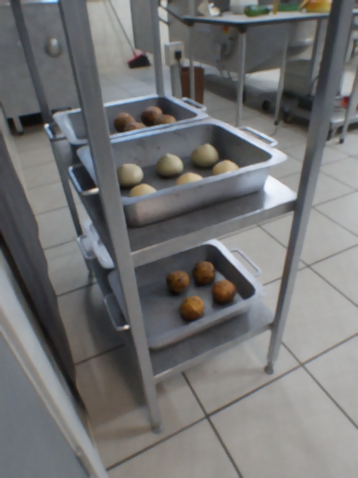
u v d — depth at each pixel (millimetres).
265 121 2520
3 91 2317
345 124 2049
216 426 808
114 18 4089
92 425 823
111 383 910
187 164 727
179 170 670
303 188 569
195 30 3185
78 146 728
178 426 812
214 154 694
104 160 377
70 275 1264
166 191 510
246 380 899
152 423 784
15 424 274
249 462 743
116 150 691
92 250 1058
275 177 1805
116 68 4410
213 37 2964
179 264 950
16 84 2329
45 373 412
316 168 544
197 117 783
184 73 2016
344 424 796
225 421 817
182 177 603
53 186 1844
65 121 866
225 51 2872
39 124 2729
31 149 2302
